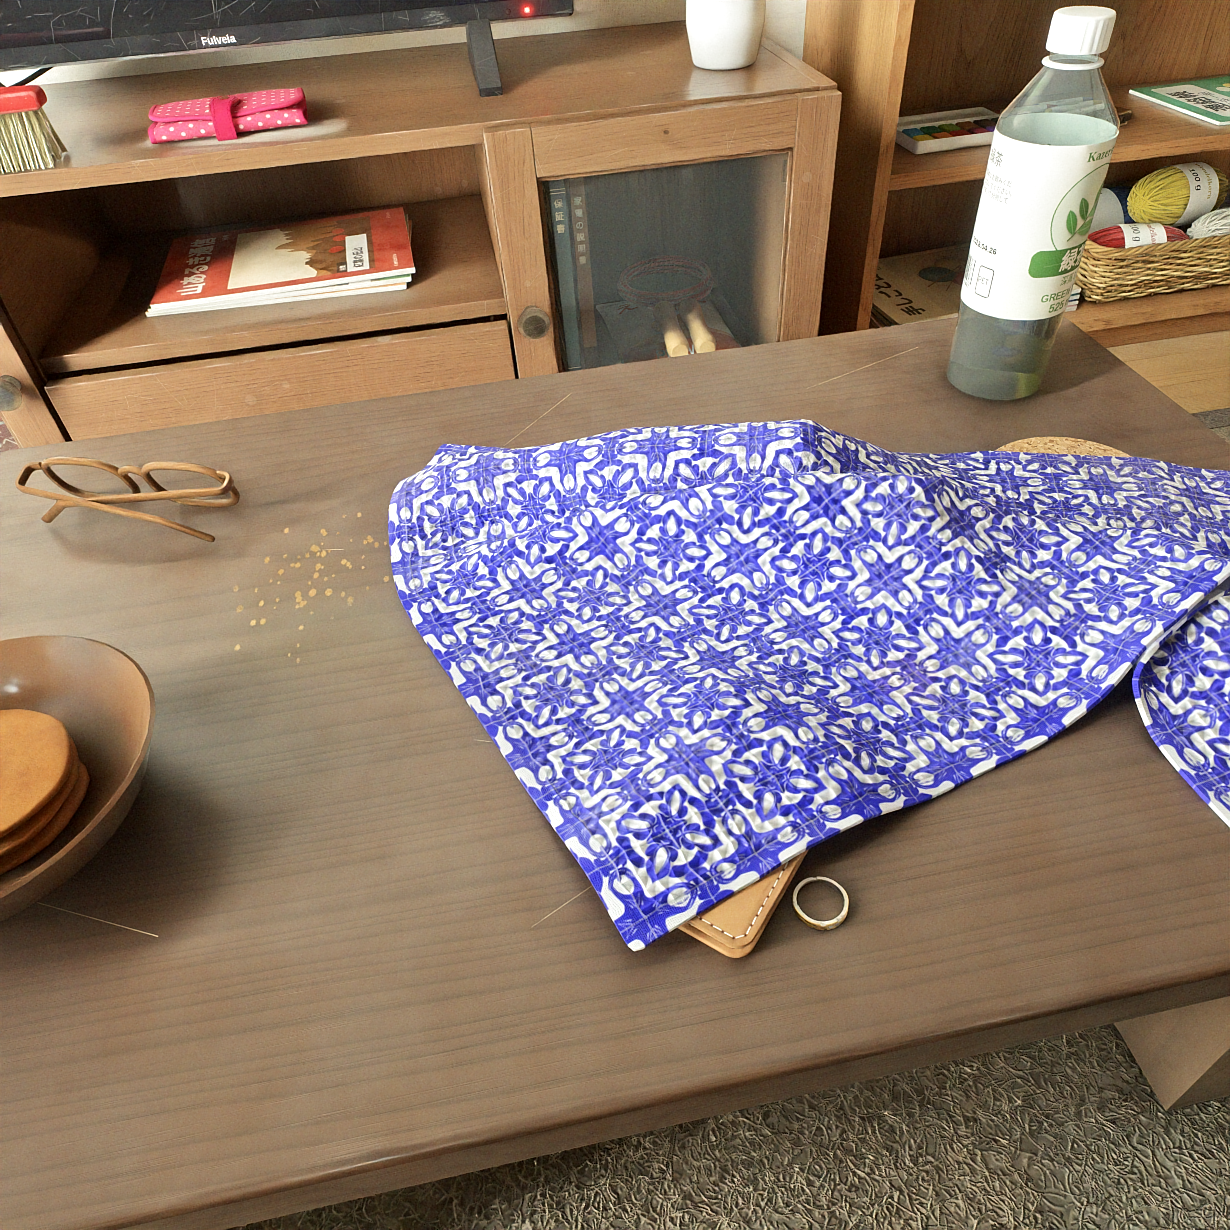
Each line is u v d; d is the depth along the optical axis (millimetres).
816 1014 310
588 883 351
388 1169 287
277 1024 317
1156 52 1284
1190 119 1173
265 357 951
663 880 333
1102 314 1259
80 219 1091
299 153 843
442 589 481
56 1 865
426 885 354
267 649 458
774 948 328
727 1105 308
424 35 1127
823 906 339
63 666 407
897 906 338
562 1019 313
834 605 449
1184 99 1222
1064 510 493
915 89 1255
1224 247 1245
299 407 993
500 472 504
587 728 405
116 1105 300
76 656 404
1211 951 319
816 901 341
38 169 817
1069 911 333
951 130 1150
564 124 852
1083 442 545
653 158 887
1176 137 1123
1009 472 522
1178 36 1275
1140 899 335
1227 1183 547
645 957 328
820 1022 308
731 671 418
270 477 574
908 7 949
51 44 887
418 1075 302
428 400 636
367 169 1190
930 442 564
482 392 640
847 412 595
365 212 1206
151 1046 314
